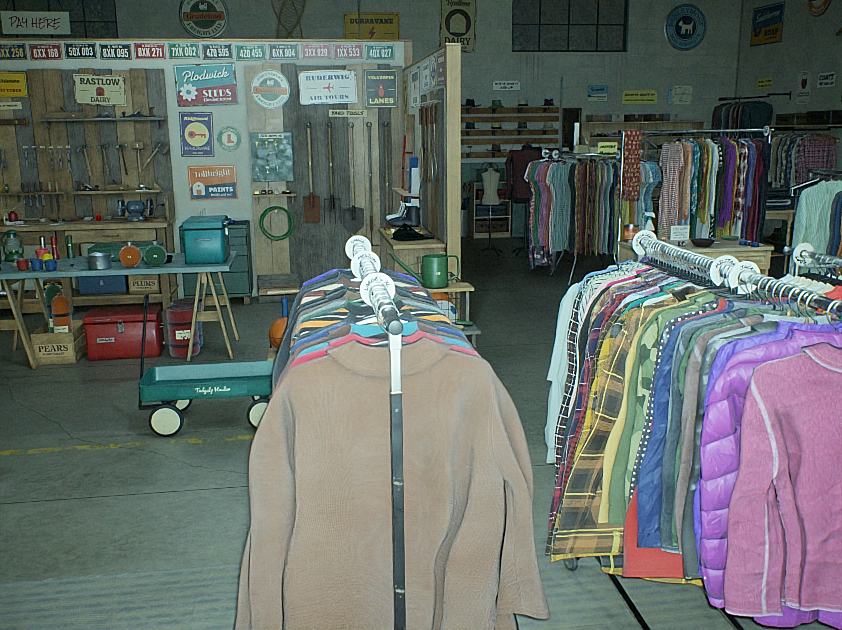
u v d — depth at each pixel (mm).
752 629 2859
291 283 8423
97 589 3162
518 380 5728
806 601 1906
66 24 9638
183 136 8305
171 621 2949
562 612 2974
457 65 6006
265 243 8645
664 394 2269
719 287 2439
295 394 1840
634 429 2455
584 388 2755
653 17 13320
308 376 1838
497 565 2016
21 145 8086
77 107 8085
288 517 1914
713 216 7019
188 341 6387
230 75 8241
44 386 5726
